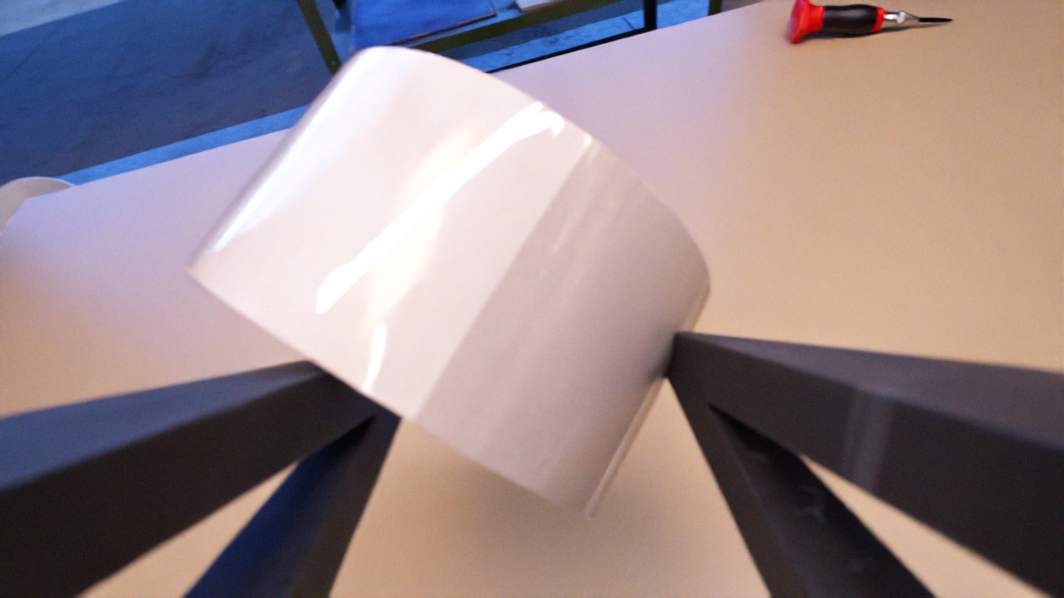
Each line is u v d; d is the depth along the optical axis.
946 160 0.352
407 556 0.249
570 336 0.078
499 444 0.074
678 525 0.236
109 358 0.376
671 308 0.091
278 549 0.067
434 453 0.281
